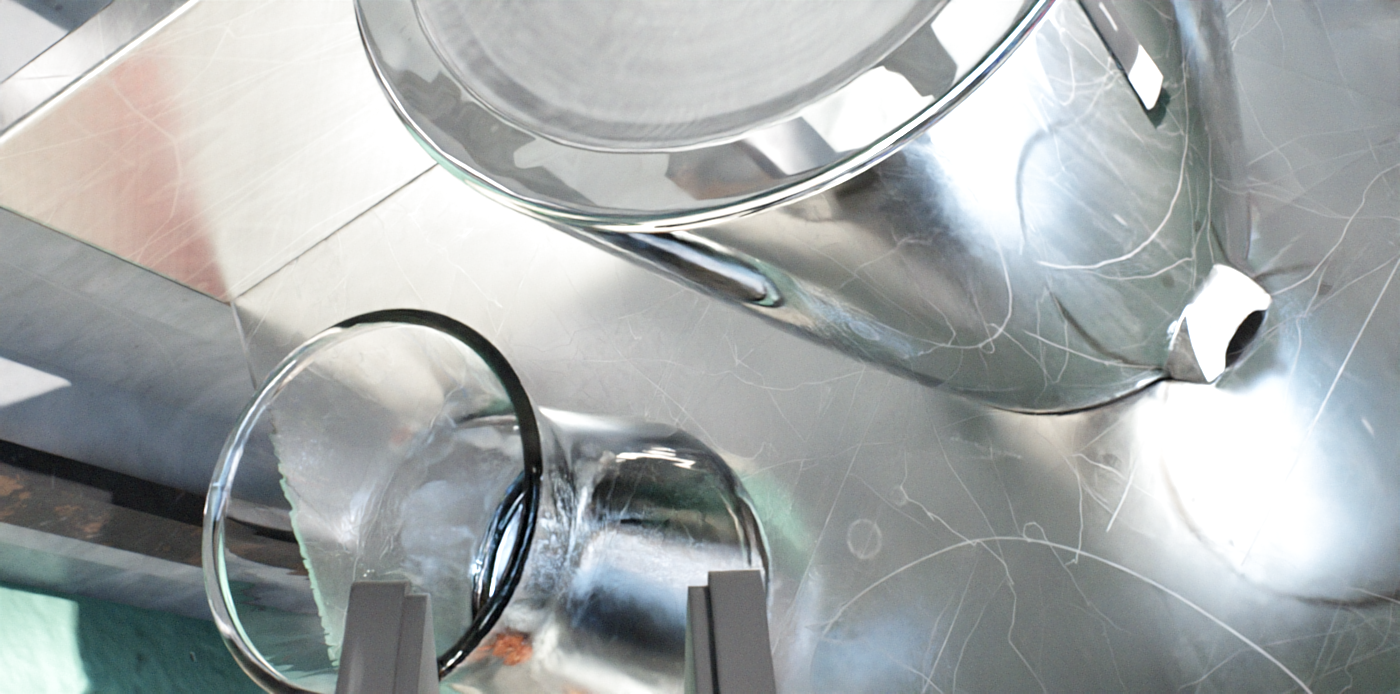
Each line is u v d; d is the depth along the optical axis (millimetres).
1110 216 210
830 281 194
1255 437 279
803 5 178
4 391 544
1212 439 282
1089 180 197
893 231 182
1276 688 265
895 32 171
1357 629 263
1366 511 268
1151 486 284
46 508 548
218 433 628
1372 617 262
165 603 731
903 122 164
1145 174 210
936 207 181
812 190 167
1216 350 279
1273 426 278
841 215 175
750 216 170
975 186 181
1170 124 208
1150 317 252
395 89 196
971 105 166
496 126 187
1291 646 266
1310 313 282
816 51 175
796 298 201
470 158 187
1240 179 261
